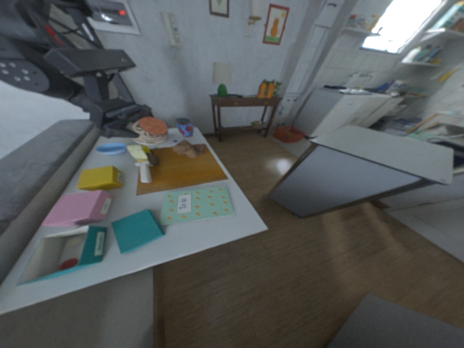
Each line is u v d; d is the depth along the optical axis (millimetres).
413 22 1625
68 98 221
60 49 144
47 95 199
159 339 539
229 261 811
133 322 473
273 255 850
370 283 763
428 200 916
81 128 637
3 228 270
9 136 716
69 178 462
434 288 761
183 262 794
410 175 392
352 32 1354
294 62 1450
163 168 509
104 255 275
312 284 745
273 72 1574
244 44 1267
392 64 1940
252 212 376
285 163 1700
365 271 808
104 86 222
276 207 1148
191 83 1437
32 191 340
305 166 635
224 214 356
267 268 793
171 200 383
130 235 290
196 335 583
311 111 2006
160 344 534
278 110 1952
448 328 435
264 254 852
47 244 258
